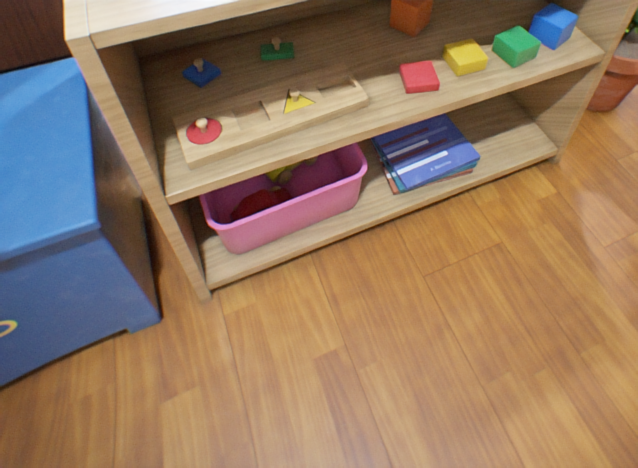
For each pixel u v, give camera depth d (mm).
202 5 538
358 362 894
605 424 842
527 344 920
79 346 863
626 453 822
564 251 1051
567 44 970
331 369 885
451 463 797
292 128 790
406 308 963
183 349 903
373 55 937
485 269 1021
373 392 861
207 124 784
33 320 761
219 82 878
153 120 814
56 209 658
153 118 817
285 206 899
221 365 886
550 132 1179
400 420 833
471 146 1126
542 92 1166
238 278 957
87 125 761
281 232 976
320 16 1019
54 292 737
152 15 524
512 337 929
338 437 815
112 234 749
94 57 520
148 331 924
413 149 1117
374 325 939
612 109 1342
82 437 822
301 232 1005
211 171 746
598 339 929
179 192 721
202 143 757
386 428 825
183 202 959
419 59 932
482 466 796
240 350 904
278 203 1002
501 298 980
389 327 937
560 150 1171
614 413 853
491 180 1174
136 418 833
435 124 1170
